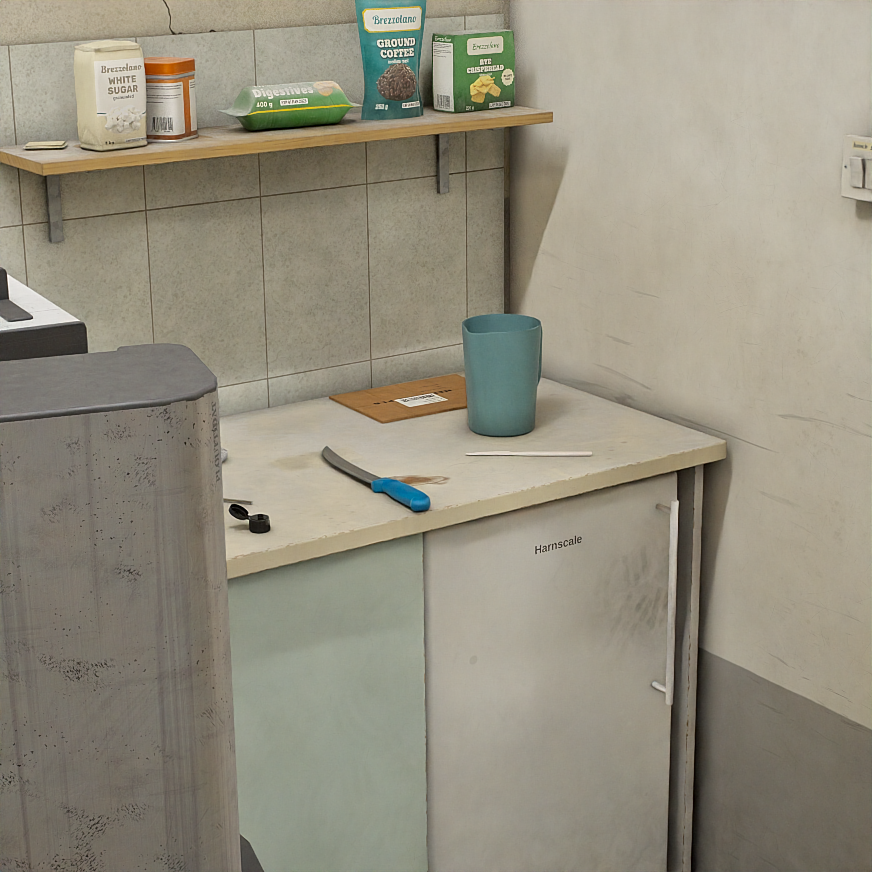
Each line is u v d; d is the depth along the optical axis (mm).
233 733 1429
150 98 2675
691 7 2759
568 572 2783
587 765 2903
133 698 1357
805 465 2727
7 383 1347
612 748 2926
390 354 3148
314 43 2924
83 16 2708
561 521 2751
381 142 3037
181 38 2793
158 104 2673
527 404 2857
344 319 3079
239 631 2442
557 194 3110
